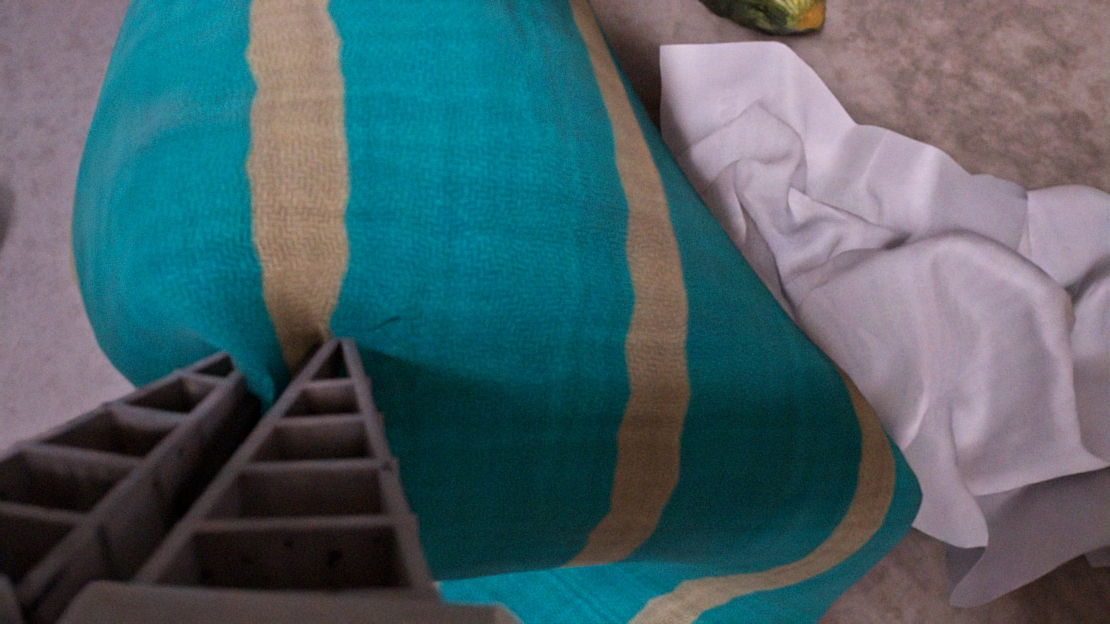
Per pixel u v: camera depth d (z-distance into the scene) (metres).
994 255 0.181
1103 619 0.210
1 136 0.244
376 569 0.066
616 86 0.135
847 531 0.156
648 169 0.129
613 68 0.139
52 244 0.236
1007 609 0.212
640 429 0.122
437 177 0.103
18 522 0.064
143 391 0.086
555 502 0.122
